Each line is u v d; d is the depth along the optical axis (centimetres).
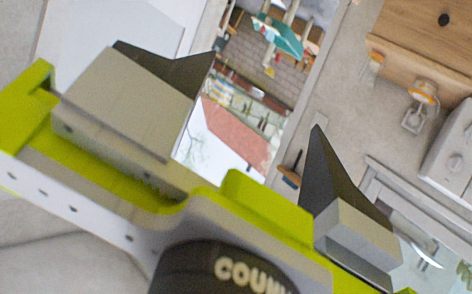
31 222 182.3
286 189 163.4
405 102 136.0
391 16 104.5
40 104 9.3
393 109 138.4
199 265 8.0
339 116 150.7
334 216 12.4
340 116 150.4
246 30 653.9
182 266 8.2
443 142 98.5
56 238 200.0
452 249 133.1
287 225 8.9
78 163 9.1
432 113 130.5
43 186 8.8
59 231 202.2
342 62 151.0
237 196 8.5
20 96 9.1
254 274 8.0
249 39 649.0
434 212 138.8
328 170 14.4
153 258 10.1
